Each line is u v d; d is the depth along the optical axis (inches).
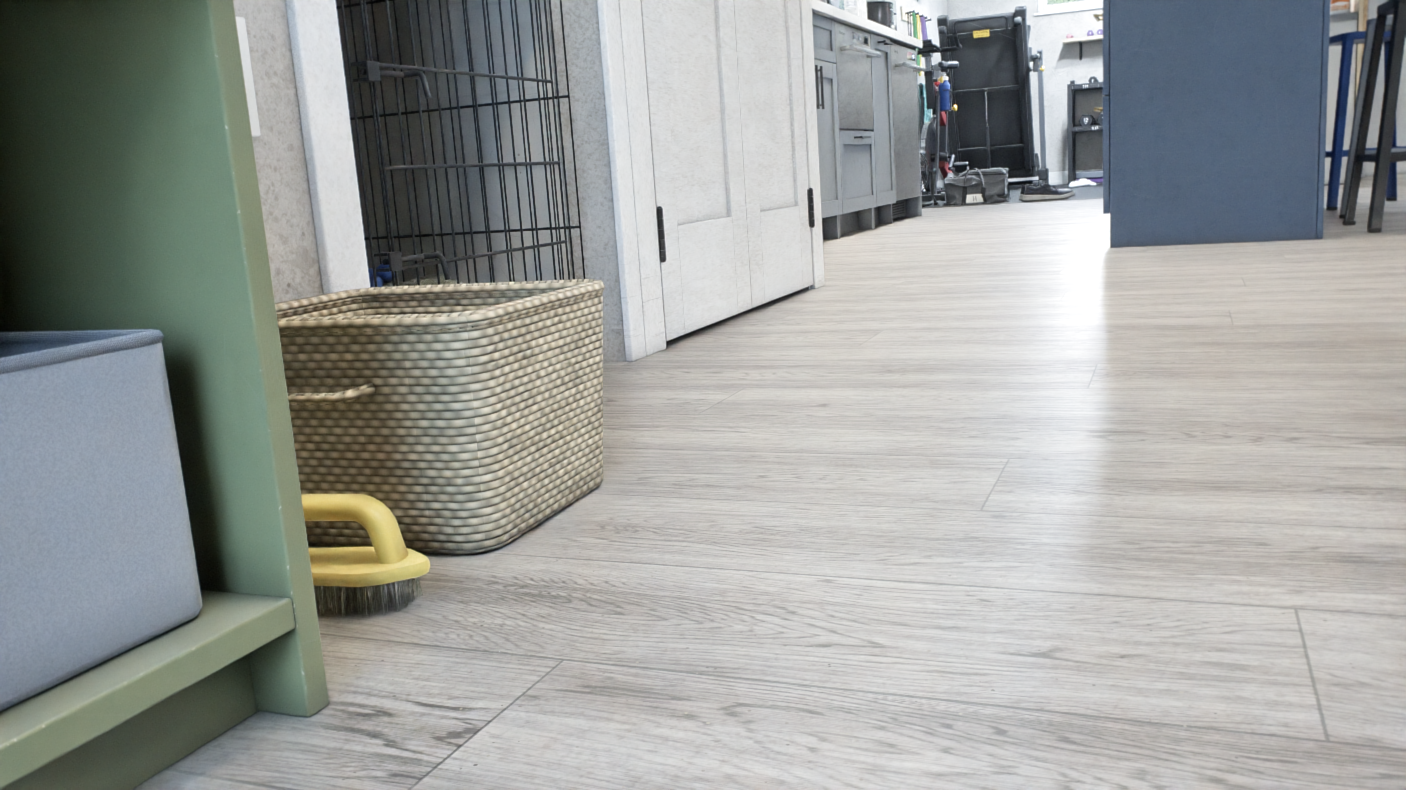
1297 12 125.58
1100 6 384.42
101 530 22.99
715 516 40.61
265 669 27.14
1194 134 131.65
